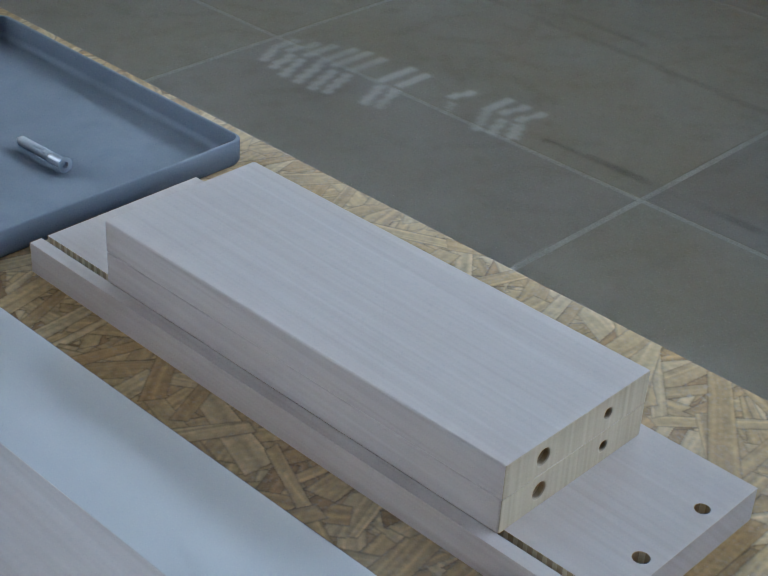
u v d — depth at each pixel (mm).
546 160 1324
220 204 768
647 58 1534
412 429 632
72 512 583
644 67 1513
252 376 703
